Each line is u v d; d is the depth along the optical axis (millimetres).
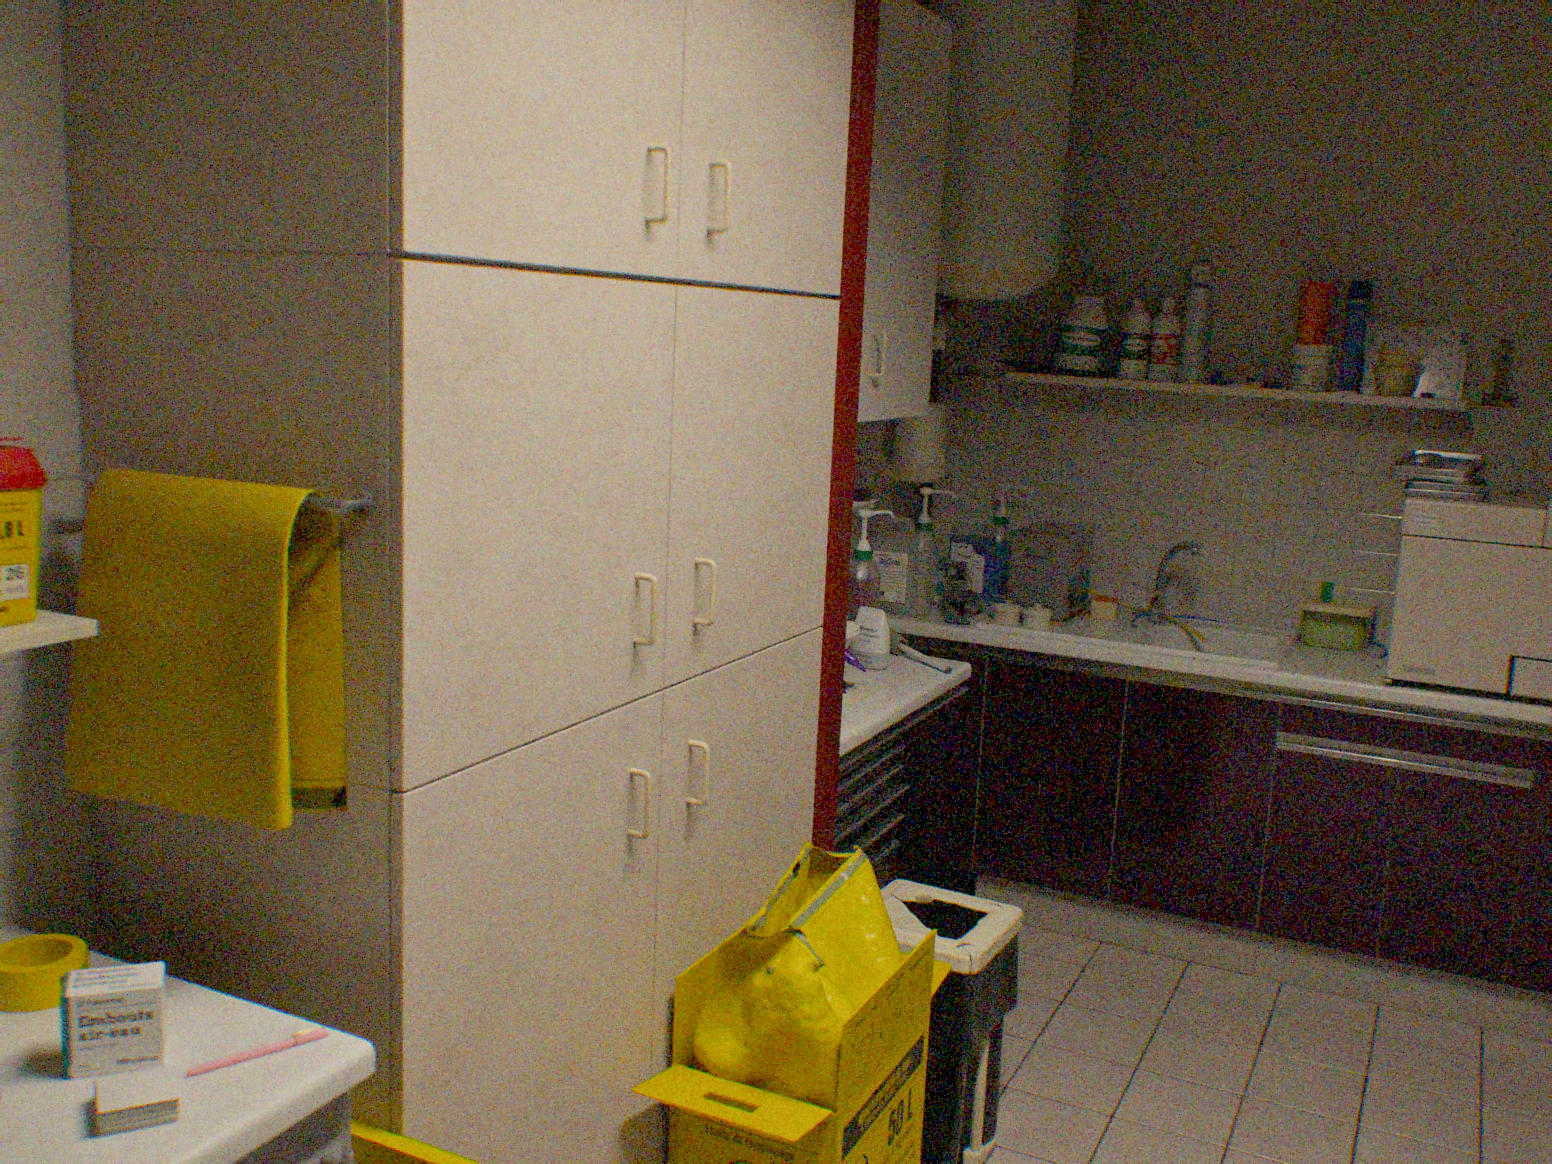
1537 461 3912
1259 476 4234
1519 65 3813
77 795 1889
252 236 1661
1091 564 4488
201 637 1650
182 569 1654
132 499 1697
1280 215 4120
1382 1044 3586
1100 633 4073
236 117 1647
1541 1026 3639
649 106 1980
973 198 3719
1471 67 3862
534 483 1839
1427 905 3677
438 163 1605
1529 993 3641
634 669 2119
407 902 1705
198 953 1864
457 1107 1844
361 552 1652
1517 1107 3312
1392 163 3976
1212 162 4181
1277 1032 3624
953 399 4613
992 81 3668
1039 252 3802
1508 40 3816
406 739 1669
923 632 4162
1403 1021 3715
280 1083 1480
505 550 1800
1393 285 4016
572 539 1932
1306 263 4107
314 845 1747
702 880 2399
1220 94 4147
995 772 4144
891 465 4283
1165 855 3958
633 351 2016
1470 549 3491
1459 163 3905
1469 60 3862
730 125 2190
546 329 1824
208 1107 1430
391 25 1537
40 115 1739
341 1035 1584
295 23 1592
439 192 1612
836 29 2486
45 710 1831
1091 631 4096
